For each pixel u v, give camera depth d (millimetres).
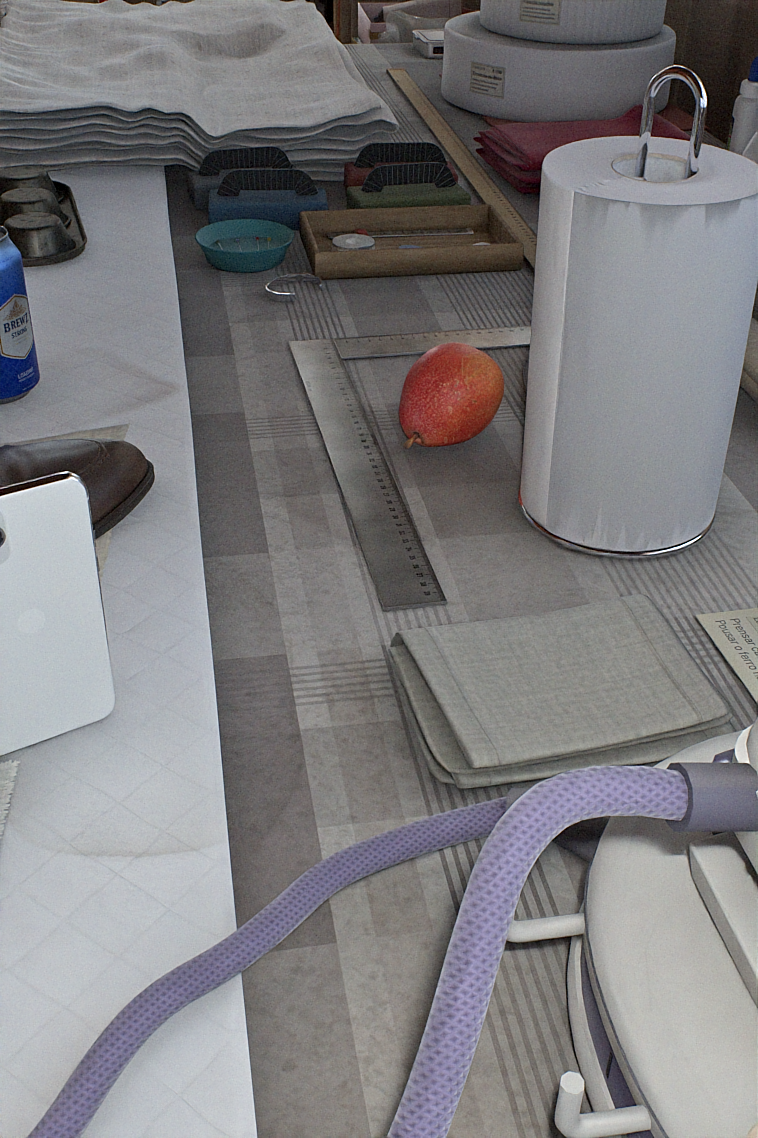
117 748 590
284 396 964
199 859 532
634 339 684
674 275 659
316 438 906
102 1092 428
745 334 717
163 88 1498
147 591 701
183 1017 466
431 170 1313
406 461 878
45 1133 409
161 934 499
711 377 706
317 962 514
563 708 618
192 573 717
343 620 716
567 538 778
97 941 496
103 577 711
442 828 529
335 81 1595
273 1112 457
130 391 919
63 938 496
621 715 614
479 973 326
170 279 1112
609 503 749
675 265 656
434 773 607
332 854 520
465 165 1486
